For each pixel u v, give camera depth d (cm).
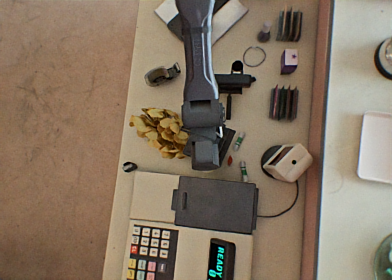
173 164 100.1
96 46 187.6
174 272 90.0
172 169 99.9
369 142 67.7
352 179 67.2
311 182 91.3
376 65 69.3
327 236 66.2
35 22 191.7
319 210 67.4
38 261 175.0
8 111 186.2
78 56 187.5
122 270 93.4
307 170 96.5
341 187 67.1
